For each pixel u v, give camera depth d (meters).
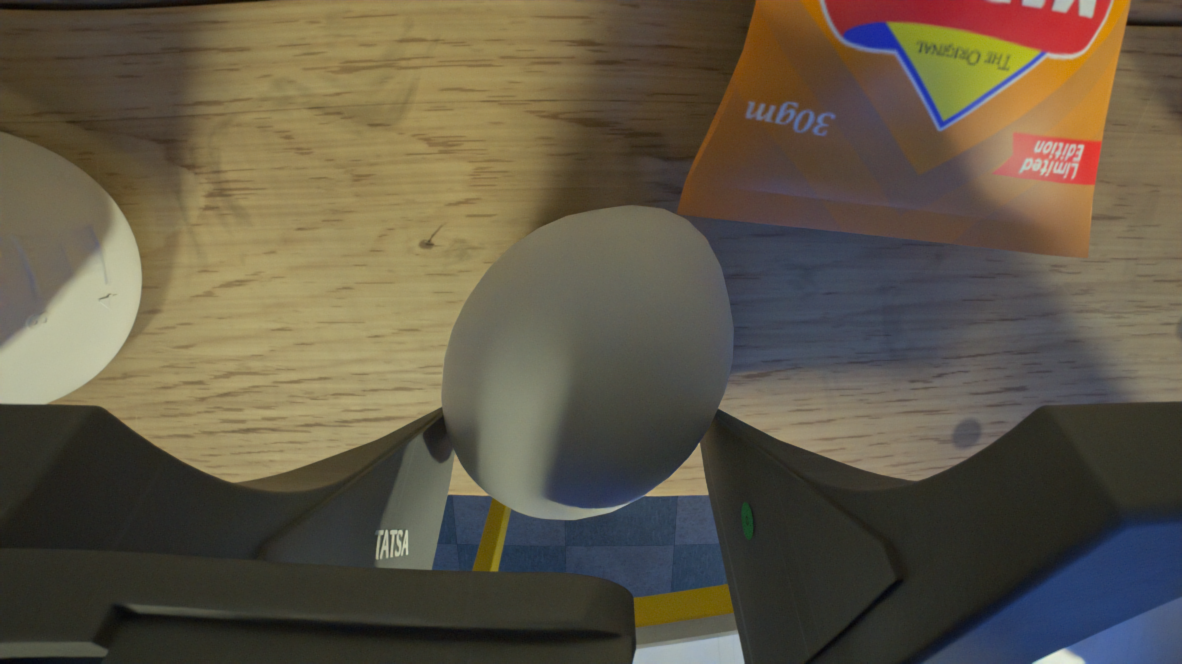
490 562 0.809
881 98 0.122
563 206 0.163
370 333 0.171
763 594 0.107
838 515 0.077
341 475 0.088
